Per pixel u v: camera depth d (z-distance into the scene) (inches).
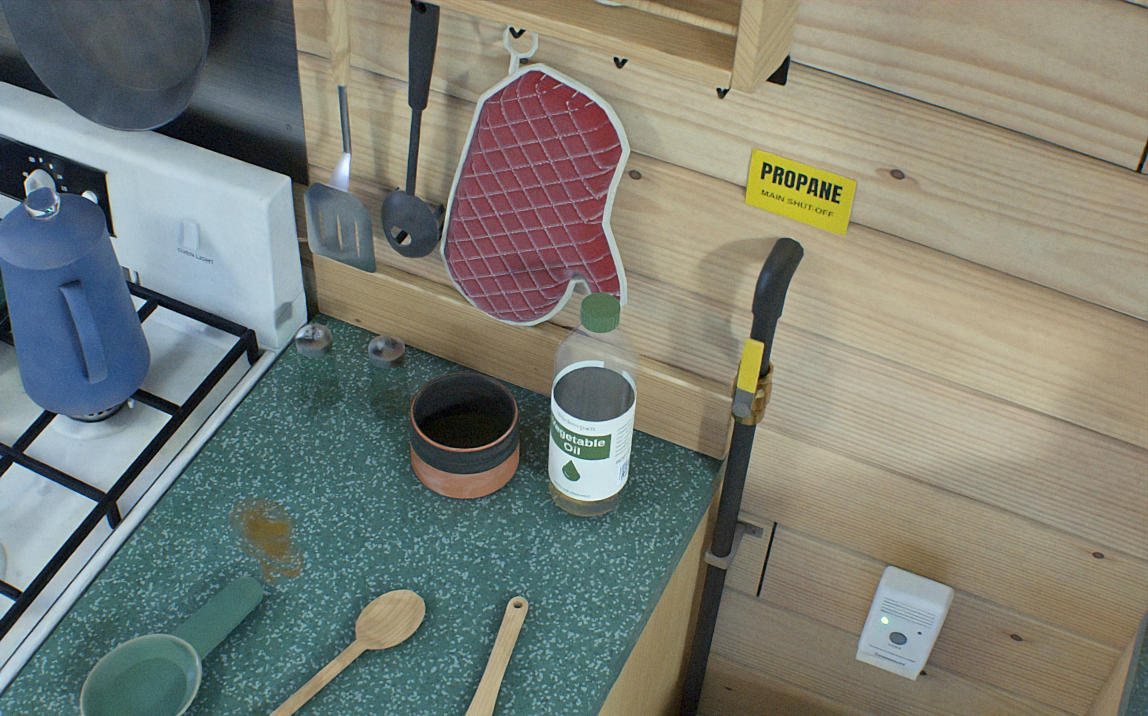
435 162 53.84
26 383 54.88
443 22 49.22
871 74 43.46
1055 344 47.11
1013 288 46.39
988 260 46.11
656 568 53.17
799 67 44.59
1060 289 45.59
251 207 55.20
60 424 56.98
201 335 60.89
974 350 48.80
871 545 57.59
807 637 63.40
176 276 59.63
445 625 51.00
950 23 41.13
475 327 57.80
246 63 54.43
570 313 56.13
